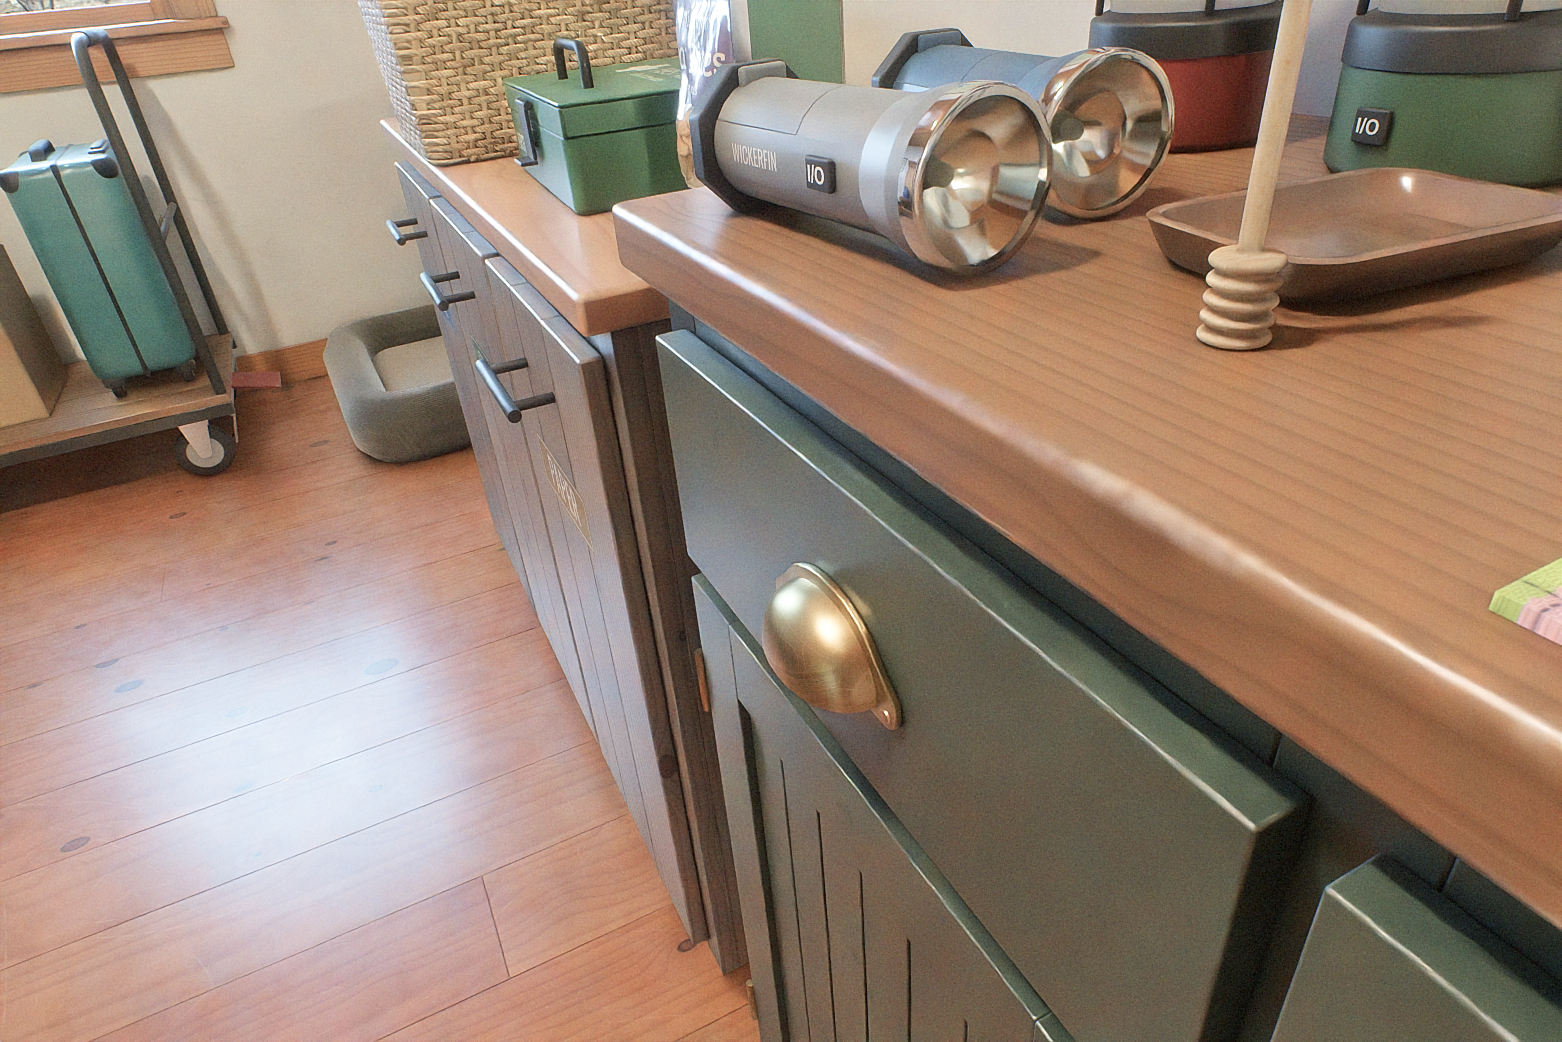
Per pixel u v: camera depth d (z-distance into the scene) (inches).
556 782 53.58
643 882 47.31
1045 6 29.53
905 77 19.25
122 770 57.20
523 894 47.25
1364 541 7.34
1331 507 7.78
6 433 83.54
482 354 45.33
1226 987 9.48
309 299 109.00
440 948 44.99
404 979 43.74
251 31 95.78
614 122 29.86
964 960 14.79
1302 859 8.76
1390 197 14.25
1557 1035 6.49
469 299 41.61
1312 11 22.17
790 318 13.38
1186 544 7.76
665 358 19.76
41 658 67.81
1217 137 19.27
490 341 41.50
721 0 23.97
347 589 72.44
